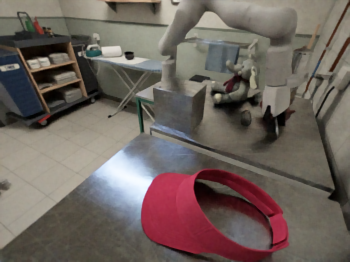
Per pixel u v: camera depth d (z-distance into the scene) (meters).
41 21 2.463
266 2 1.510
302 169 0.497
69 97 2.633
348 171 0.524
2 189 1.610
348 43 0.785
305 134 0.640
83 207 0.387
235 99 0.776
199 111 0.639
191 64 2.124
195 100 0.563
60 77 2.433
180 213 0.327
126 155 0.526
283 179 0.503
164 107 0.606
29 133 2.304
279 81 0.525
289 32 0.494
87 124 2.511
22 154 1.982
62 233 0.343
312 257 0.321
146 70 1.899
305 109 0.804
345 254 0.328
